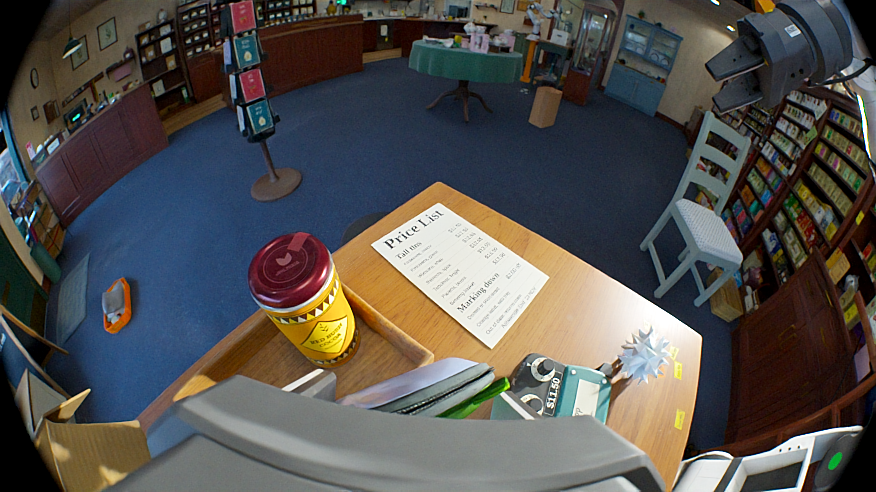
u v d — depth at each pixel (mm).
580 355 287
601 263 1482
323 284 174
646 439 207
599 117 3622
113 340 698
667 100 4543
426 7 6285
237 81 1063
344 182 1792
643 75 4329
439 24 4813
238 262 1238
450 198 468
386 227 406
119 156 1595
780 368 541
